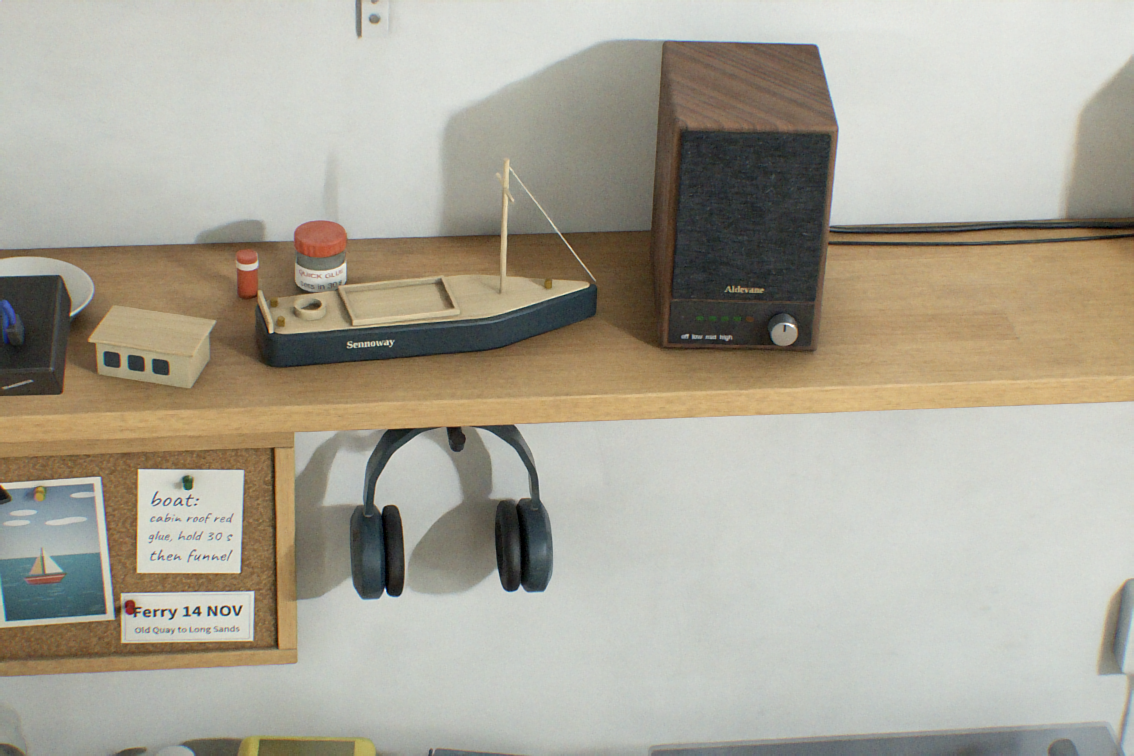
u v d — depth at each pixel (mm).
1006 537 2360
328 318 1970
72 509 2216
